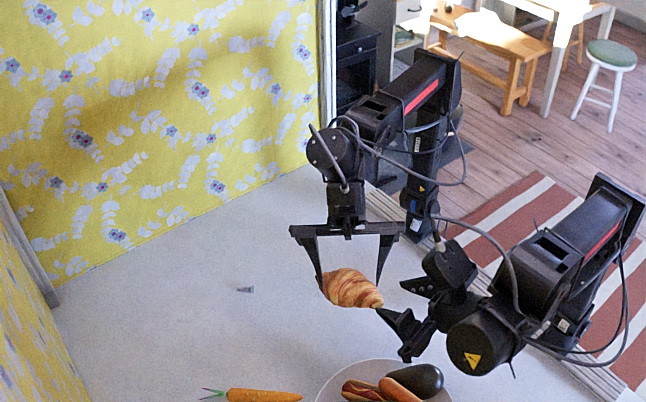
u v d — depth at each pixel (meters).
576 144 2.962
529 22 4.094
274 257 1.233
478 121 3.132
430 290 0.712
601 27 3.118
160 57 1.034
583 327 0.895
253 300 1.141
